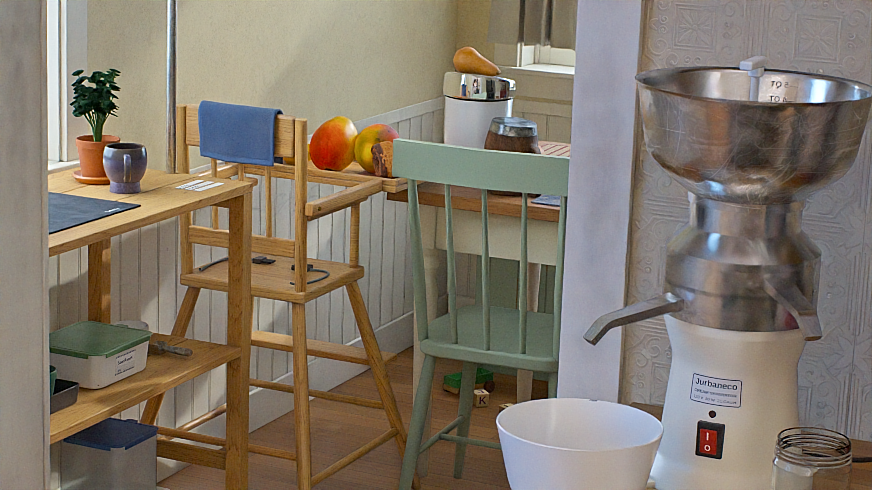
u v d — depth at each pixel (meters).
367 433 5.365
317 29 5.410
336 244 5.680
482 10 6.200
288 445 5.244
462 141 4.891
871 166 2.510
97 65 4.481
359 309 4.762
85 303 4.559
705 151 2.222
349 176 4.734
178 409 4.997
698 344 2.316
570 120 6.145
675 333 2.343
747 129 2.194
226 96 5.015
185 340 4.378
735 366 2.308
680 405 2.356
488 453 5.240
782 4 2.519
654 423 2.254
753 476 2.330
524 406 2.295
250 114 4.420
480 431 5.418
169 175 4.329
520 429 2.289
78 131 4.416
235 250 4.295
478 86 4.846
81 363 3.984
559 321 4.445
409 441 4.651
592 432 2.314
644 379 2.697
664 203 2.637
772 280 2.268
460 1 6.226
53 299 4.441
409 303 6.189
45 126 3.194
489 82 4.847
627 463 2.159
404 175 4.460
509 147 4.753
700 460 2.339
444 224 4.862
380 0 5.736
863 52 2.487
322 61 5.460
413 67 5.997
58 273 4.450
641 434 2.274
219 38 4.948
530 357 4.492
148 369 4.146
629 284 2.680
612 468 2.153
